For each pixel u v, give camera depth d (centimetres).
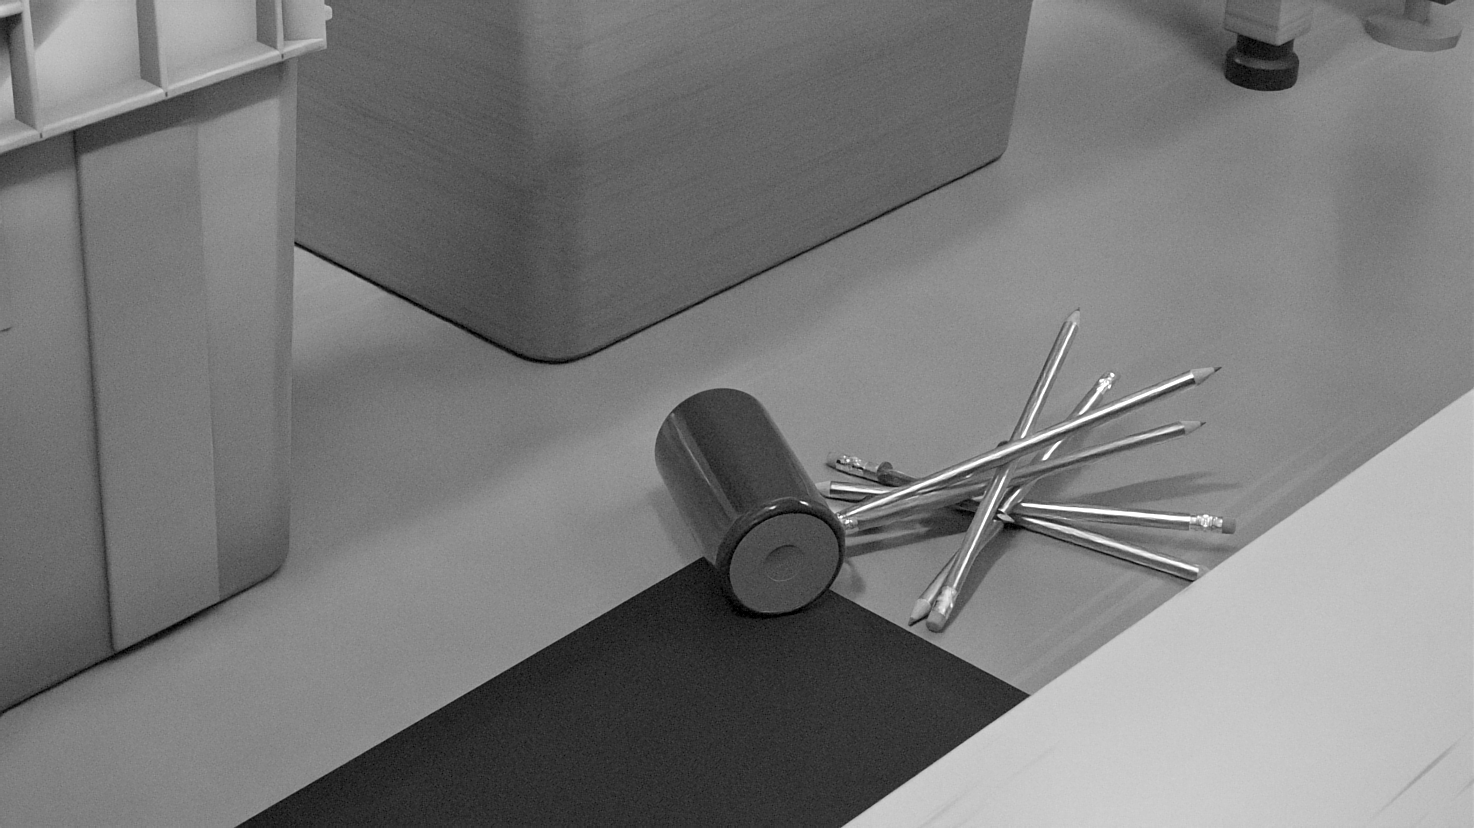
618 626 98.1
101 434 89.9
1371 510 64.7
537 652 96.4
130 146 85.5
